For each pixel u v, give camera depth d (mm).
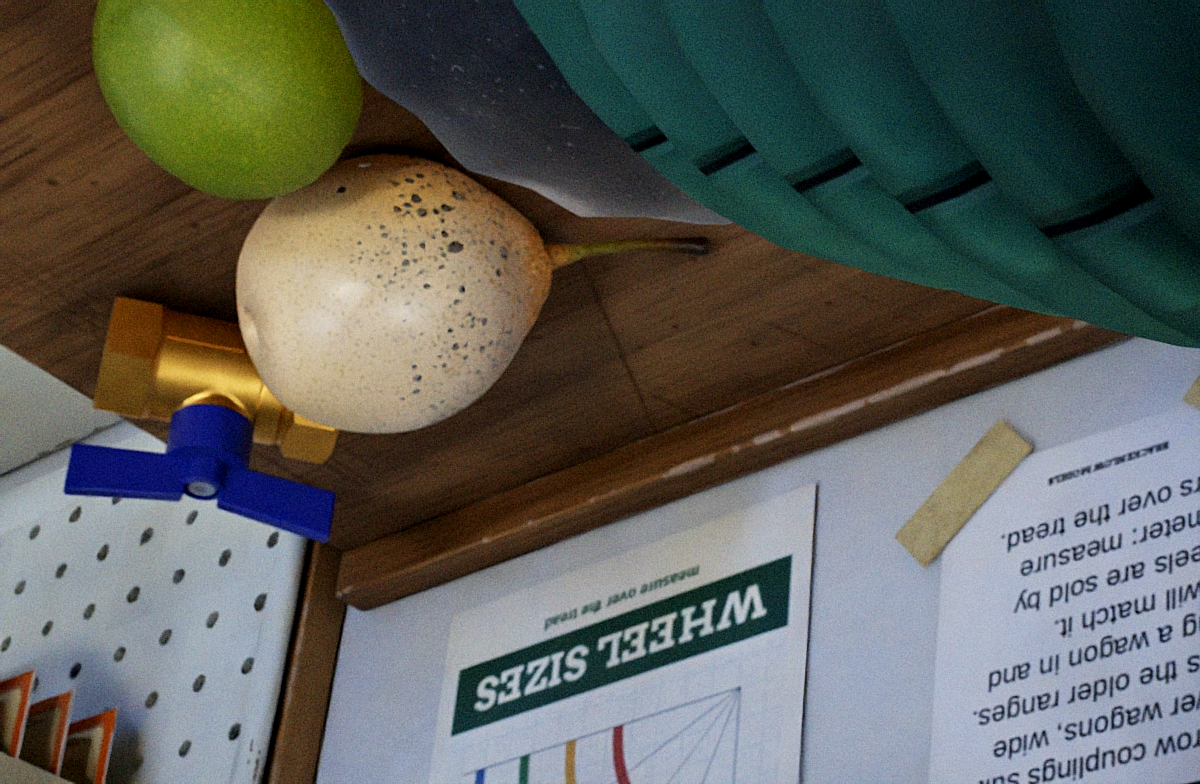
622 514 861
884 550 782
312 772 910
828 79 148
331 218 707
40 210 789
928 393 786
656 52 177
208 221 785
